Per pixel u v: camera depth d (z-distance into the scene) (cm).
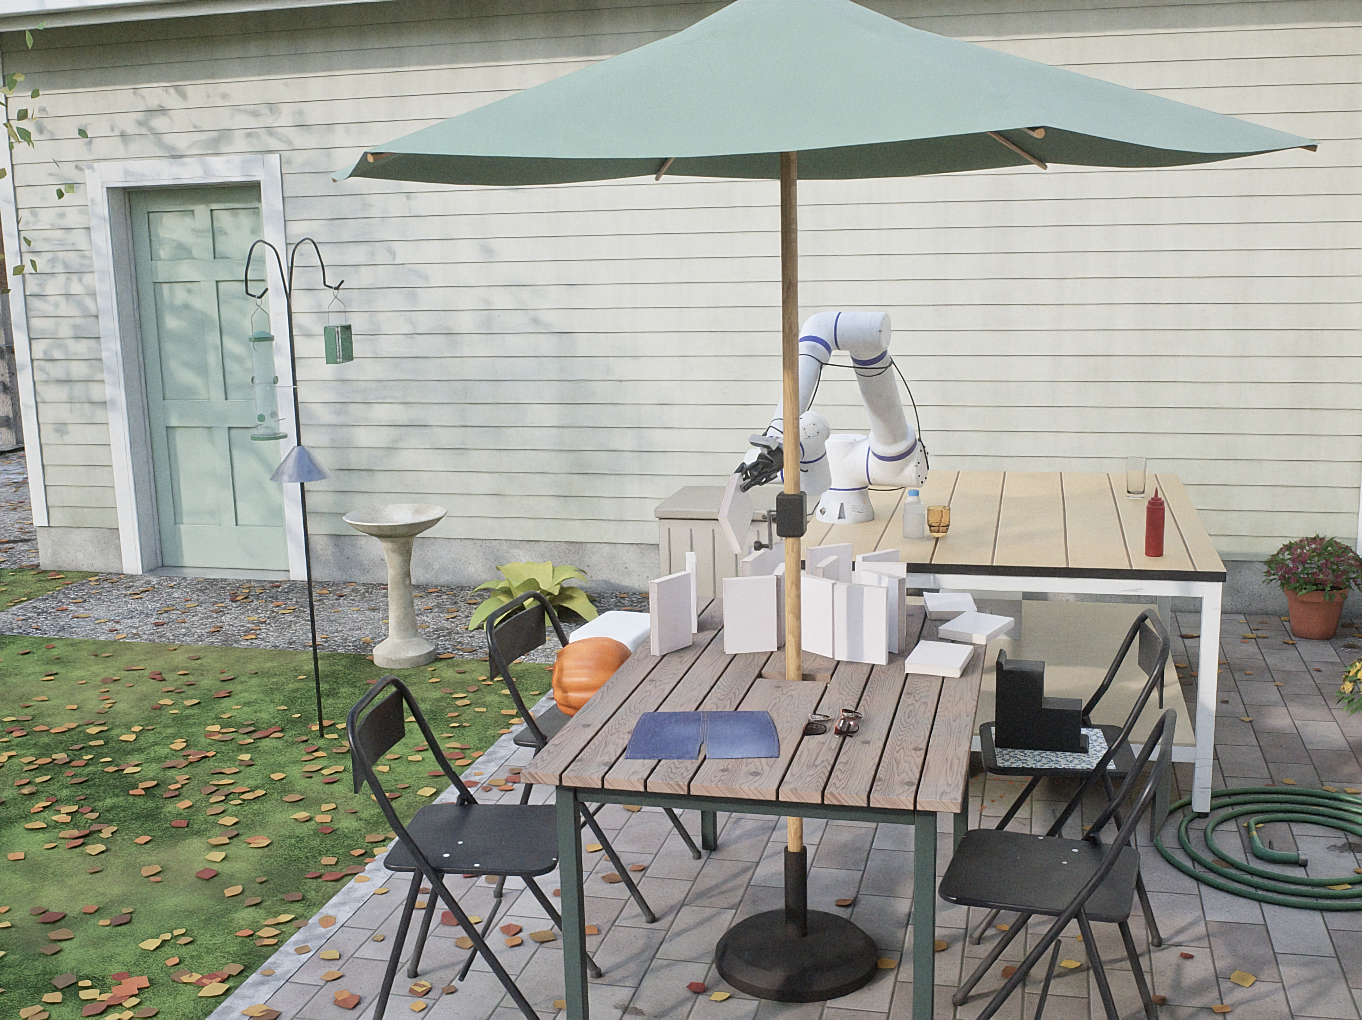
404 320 730.8
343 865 426.1
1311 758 486.9
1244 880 397.0
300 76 718.4
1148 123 275.3
